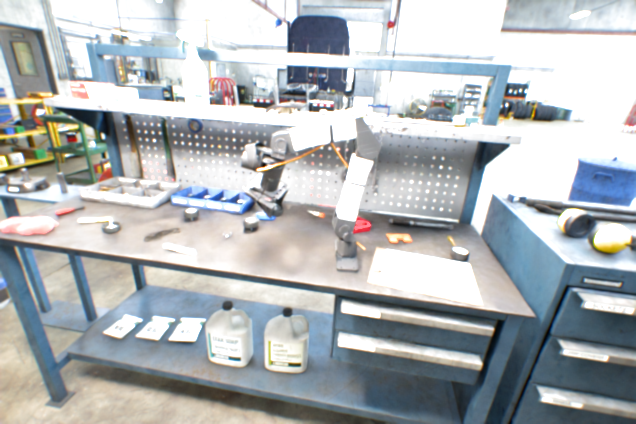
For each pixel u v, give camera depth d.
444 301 0.866
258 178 0.991
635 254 0.889
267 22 18.031
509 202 1.257
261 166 0.899
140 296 1.787
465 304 0.859
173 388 1.514
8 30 6.705
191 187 1.516
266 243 1.115
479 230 3.483
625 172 3.073
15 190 1.526
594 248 0.909
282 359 1.346
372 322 0.965
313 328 1.633
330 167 1.432
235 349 1.344
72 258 1.710
